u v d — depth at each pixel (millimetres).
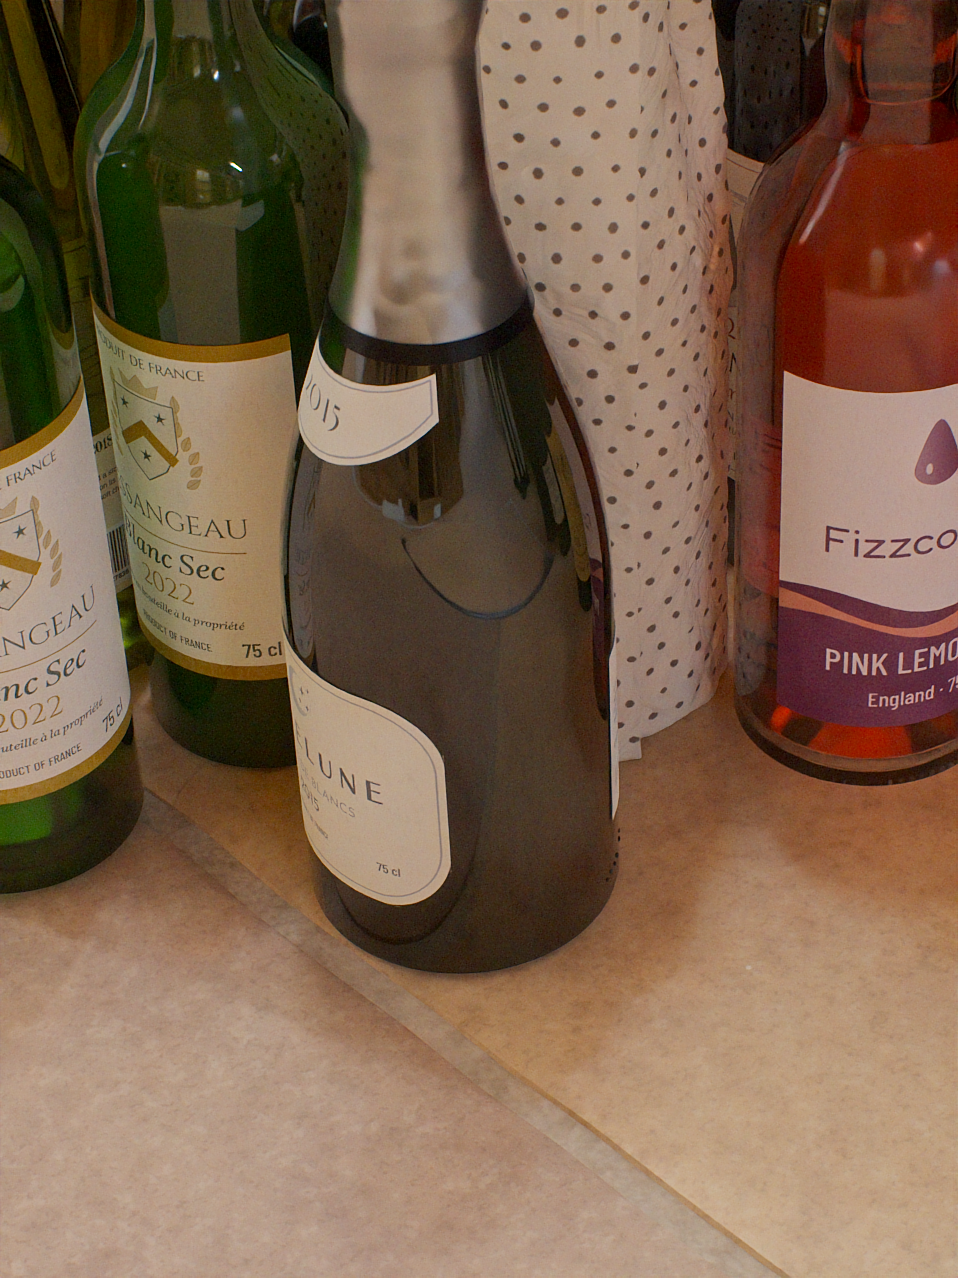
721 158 835
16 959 865
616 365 820
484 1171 798
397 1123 812
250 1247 782
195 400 834
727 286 857
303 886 883
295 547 787
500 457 757
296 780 918
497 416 753
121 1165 805
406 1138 808
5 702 837
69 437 808
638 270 819
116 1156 807
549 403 765
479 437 753
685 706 927
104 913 878
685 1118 809
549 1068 825
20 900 883
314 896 880
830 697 882
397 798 811
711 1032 832
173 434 844
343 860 839
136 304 822
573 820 831
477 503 758
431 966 849
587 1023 837
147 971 859
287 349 828
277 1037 838
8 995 854
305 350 832
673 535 884
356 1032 838
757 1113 809
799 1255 773
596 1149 806
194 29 787
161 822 910
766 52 860
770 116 871
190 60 791
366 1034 837
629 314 811
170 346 825
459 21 698
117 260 817
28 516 806
